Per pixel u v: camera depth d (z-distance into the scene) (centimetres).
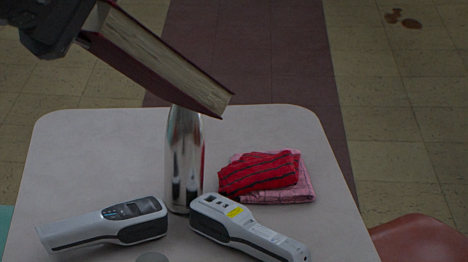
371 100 300.1
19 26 60.9
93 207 115.5
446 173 253.5
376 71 322.2
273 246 99.4
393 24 364.3
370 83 312.9
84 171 124.6
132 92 312.0
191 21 377.5
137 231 104.9
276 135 133.8
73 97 308.6
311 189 115.8
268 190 115.8
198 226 107.6
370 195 243.8
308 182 117.6
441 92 303.3
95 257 104.9
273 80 318.6
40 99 307.1
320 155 127.5
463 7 376.9
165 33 365.2
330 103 299.3
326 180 120.9
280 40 354.3
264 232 101.9
